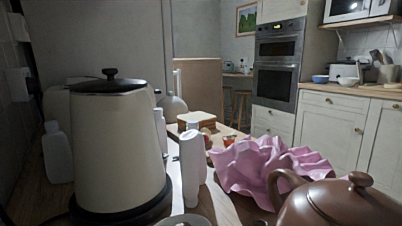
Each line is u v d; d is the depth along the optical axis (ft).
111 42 3.340
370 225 0.580
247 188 1.349
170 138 2.298
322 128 6.295
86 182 1.040
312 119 6.518
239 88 11.983
